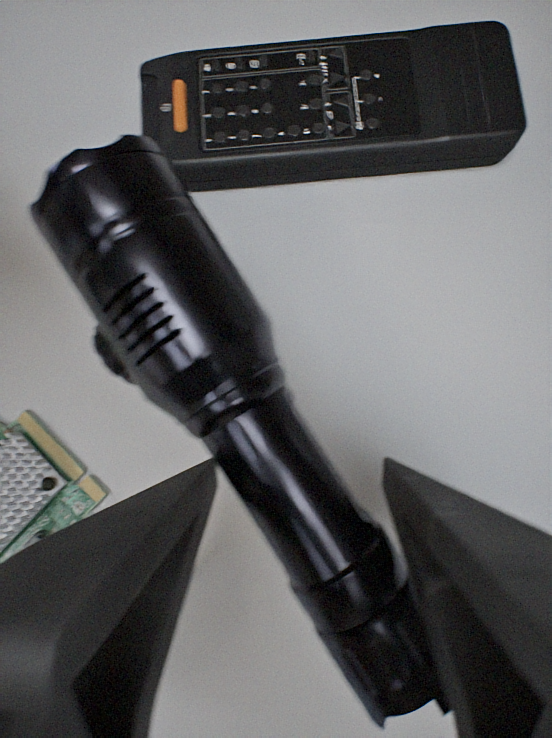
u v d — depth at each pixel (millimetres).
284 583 187
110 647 95
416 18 233
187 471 122
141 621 98
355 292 208
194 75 205
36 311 212
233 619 186
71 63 236
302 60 205
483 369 200
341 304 208
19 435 193
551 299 205
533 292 205
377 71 203
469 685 86
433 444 195
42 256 217
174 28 237
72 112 231
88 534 86
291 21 236
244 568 189
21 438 193
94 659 93
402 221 214
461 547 81
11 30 241
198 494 118
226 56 207
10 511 181
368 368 202
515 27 230
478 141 195
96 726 86
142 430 201
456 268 209
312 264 212
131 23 239
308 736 177
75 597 67
